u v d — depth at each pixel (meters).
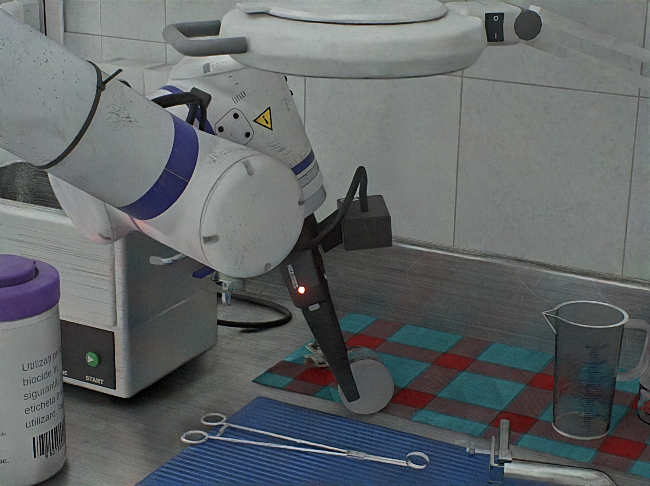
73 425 1.273
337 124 1.541
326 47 0.888
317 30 0.900
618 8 1.347
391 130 1.510
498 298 1.476
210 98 1.132
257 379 1.383
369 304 1.559
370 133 1.524
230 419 1.286
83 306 1.293
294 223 1.032
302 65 0.898
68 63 0.918
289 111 1.192
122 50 1.660
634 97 1.365
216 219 0.985
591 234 1.428
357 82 1.514
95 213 1.102
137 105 0.961
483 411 1.319
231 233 0.996
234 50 0.913
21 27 0.896
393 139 1.512
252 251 1.014
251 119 1.163
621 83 1.367
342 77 0.899
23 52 0.886
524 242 1.468
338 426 1.276
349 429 1.270
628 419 1.307
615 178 1.398
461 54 0.920
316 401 1.337
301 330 1.521
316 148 1.564
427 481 1.173
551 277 1.438
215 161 1.002
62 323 1.310
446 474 1.187
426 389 1.367
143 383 1.317
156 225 1.016
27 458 1.142
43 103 0.899
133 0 1.631
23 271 1.119
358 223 1.227
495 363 1.436
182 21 1.605
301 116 1.561
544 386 1.380
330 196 1.572
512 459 1.143
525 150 1.438
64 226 1.276
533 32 1.002
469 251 1.490
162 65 1.610
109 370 1.297
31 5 1.661
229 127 1.151
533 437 1.265
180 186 0.987
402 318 1.543
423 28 0.915
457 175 1.485
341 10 0.927
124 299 1.267
